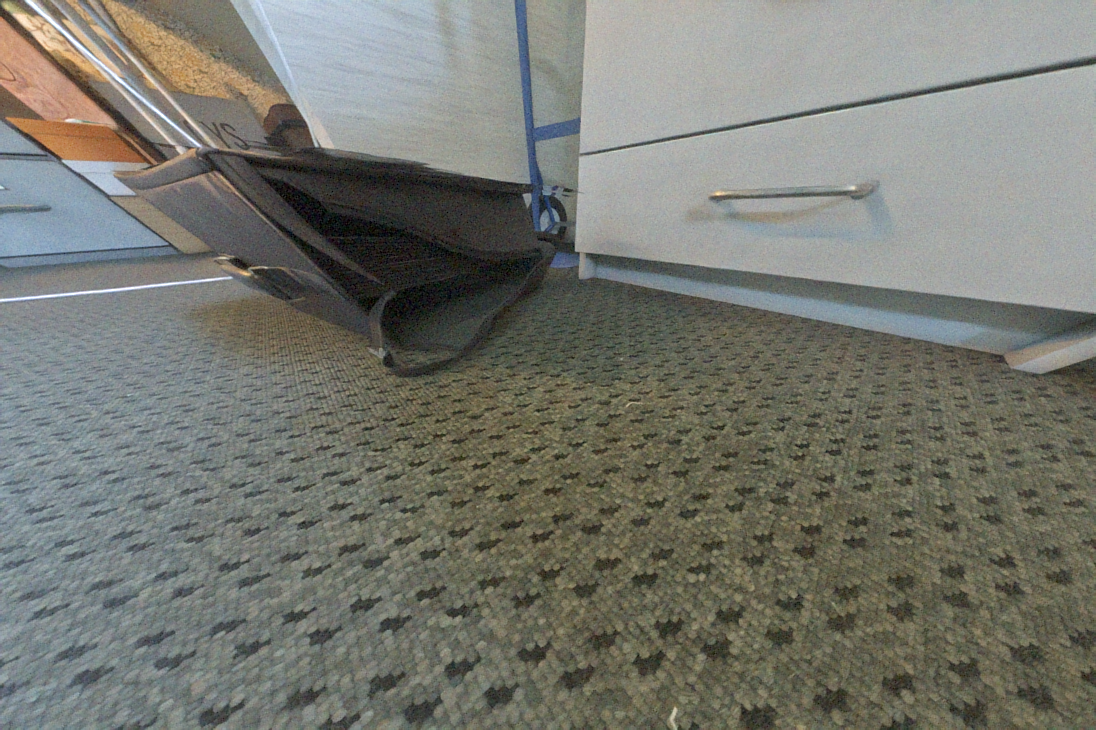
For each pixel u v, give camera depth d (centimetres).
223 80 158.8
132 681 8.6
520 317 35.5
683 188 28.9
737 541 11.6
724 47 20.7
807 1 17.2
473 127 60.9
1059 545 11.1
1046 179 15.7
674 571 10.7
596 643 9.0
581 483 14.2
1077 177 15.1
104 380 24.5
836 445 15.9
